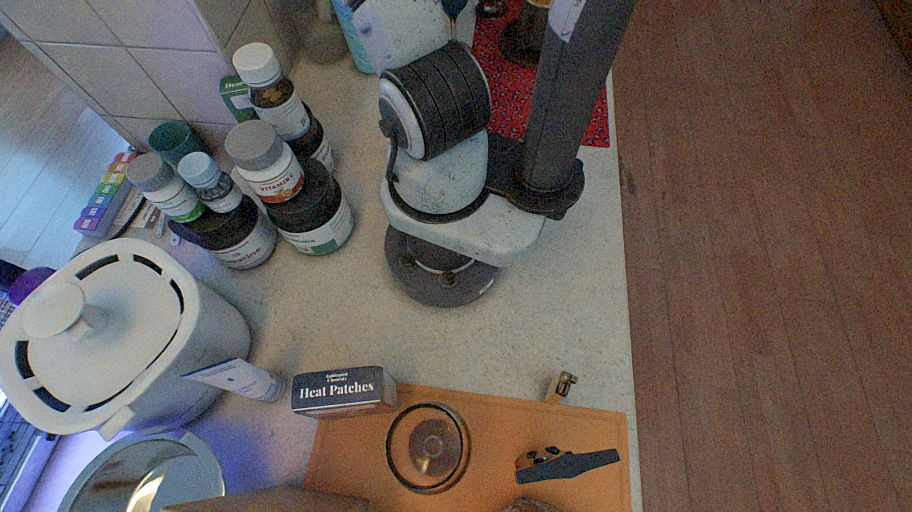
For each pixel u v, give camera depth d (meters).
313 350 0.545
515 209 0.413
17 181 1.877
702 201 1.675
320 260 0.606
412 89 0.296
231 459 0.490
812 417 1.301
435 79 0.301
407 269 0.539
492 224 0.407
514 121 0.710
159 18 0.553
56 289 0.383
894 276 1.498
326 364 0.536
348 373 0.416
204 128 0.753
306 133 0.576
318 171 0.537
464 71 0.306
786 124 1.835
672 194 1.696
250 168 0.456
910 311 1.438
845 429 1.282
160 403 0.428
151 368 0.401
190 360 0.431
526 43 0.752
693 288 1.510
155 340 0.420
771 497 1.210
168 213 0.491
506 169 0.427
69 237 1.728
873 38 2.058
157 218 0.769
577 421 0.492
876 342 1.396
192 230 0.509
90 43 0.610
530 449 0.481
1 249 1.715
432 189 0.373
